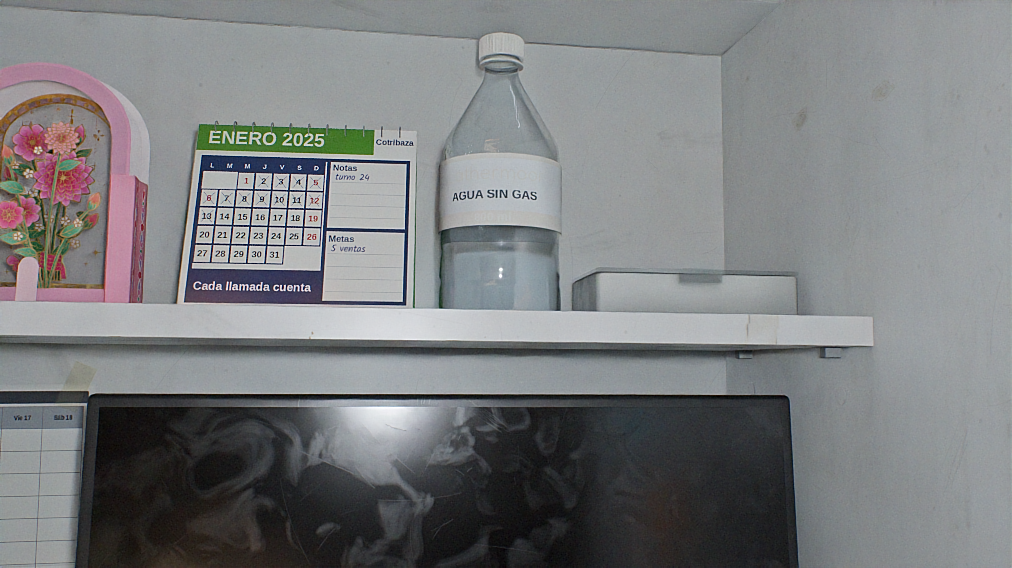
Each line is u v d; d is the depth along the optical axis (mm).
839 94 557
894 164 497
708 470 541
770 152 653
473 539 511
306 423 505
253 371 663
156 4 655
